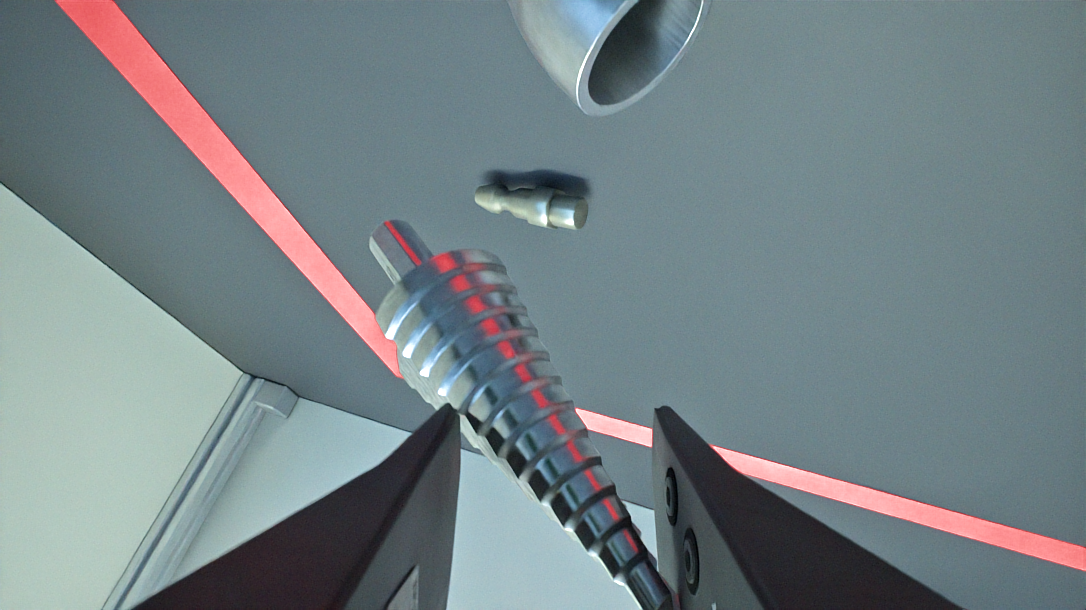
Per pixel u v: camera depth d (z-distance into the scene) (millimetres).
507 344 128
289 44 291
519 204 303
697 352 384
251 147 375
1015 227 232
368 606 79
